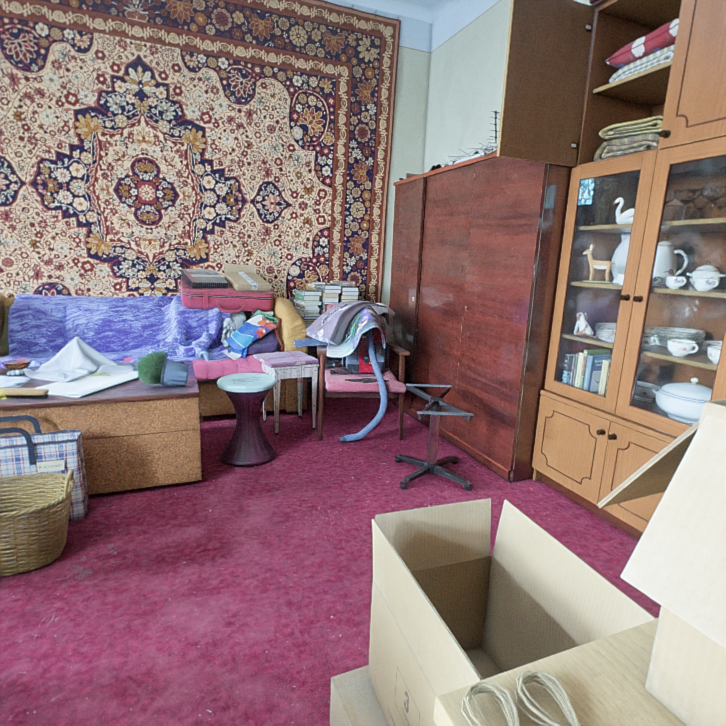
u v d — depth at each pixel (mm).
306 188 3949
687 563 321
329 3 3712
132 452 2176
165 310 3408
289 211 3941
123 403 2118
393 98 4054
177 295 3453
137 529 1942
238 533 1941
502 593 962
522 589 899
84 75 3236
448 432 3018
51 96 3191
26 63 3103
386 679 846
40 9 3073
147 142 3450
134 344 3173
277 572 1711
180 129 3515
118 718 1156
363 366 3012
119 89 3323
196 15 3401
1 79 3077
